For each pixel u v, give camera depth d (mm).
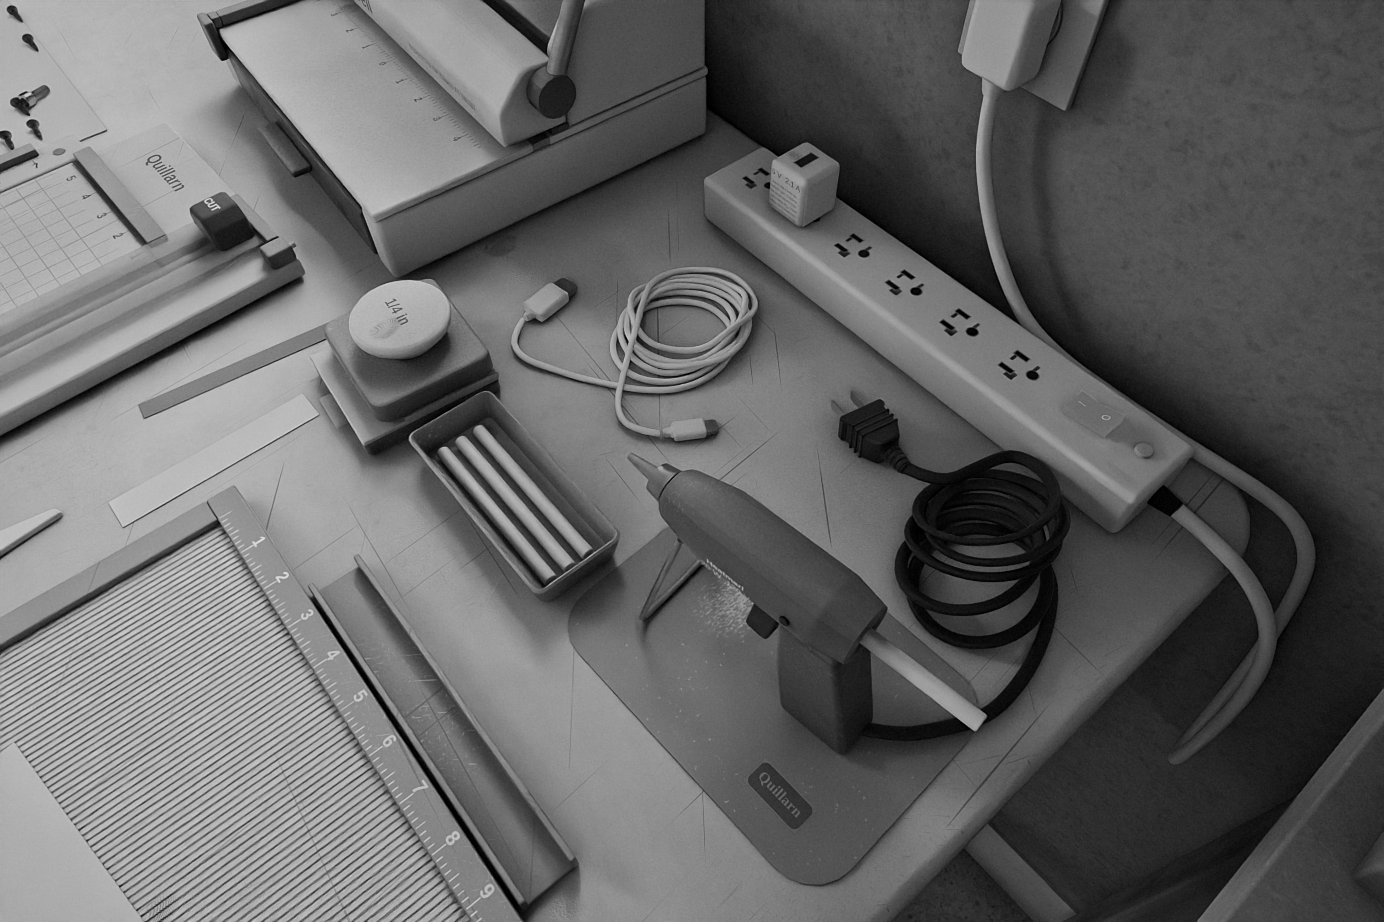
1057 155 483
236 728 397
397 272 560
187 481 485
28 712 403
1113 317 511
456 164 549
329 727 397
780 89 626
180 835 373
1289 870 315
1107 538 460
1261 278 432
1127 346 514
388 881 361
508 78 526
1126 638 429
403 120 574
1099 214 482
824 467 486
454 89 569
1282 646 544
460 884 357
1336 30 355
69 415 512
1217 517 466
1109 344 523
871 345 528
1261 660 466
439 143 561
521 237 592
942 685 319
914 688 415
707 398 514
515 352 530
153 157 618
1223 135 410
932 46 508
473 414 493
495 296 562
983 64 452
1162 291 478
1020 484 468
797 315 550
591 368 528
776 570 333
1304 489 475
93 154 612
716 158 637
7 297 543
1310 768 580
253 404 515
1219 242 439
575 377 520
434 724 405
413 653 424
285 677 411
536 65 525
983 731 404
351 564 456
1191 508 469
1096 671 420
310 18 644
